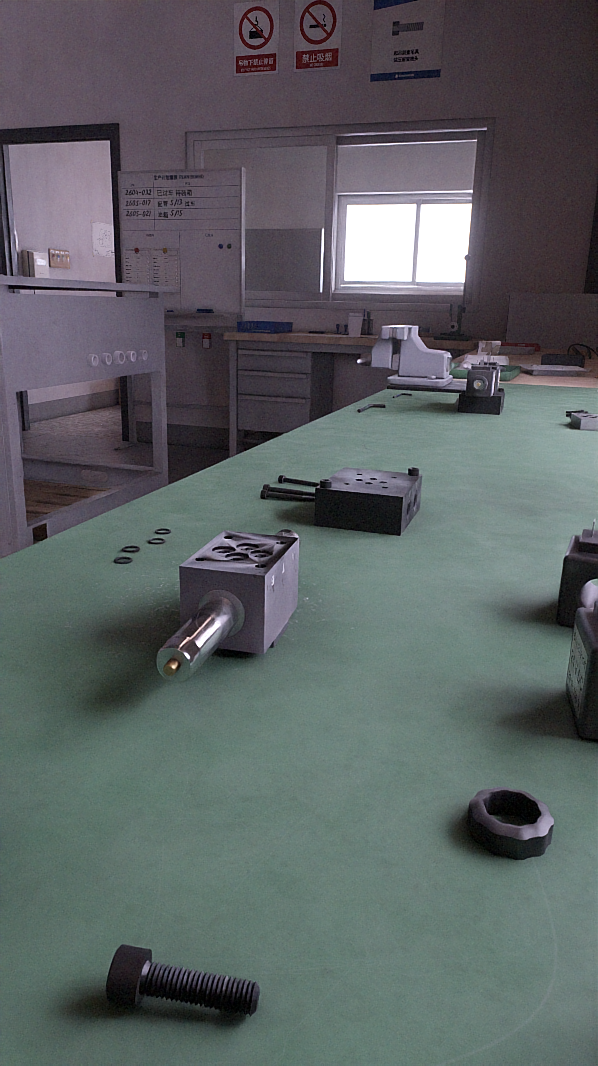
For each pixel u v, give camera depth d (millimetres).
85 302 2895
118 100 5052
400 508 593
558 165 4335
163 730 319
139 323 3284
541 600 473
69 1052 181
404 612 449
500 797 269
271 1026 189
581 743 317
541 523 644
